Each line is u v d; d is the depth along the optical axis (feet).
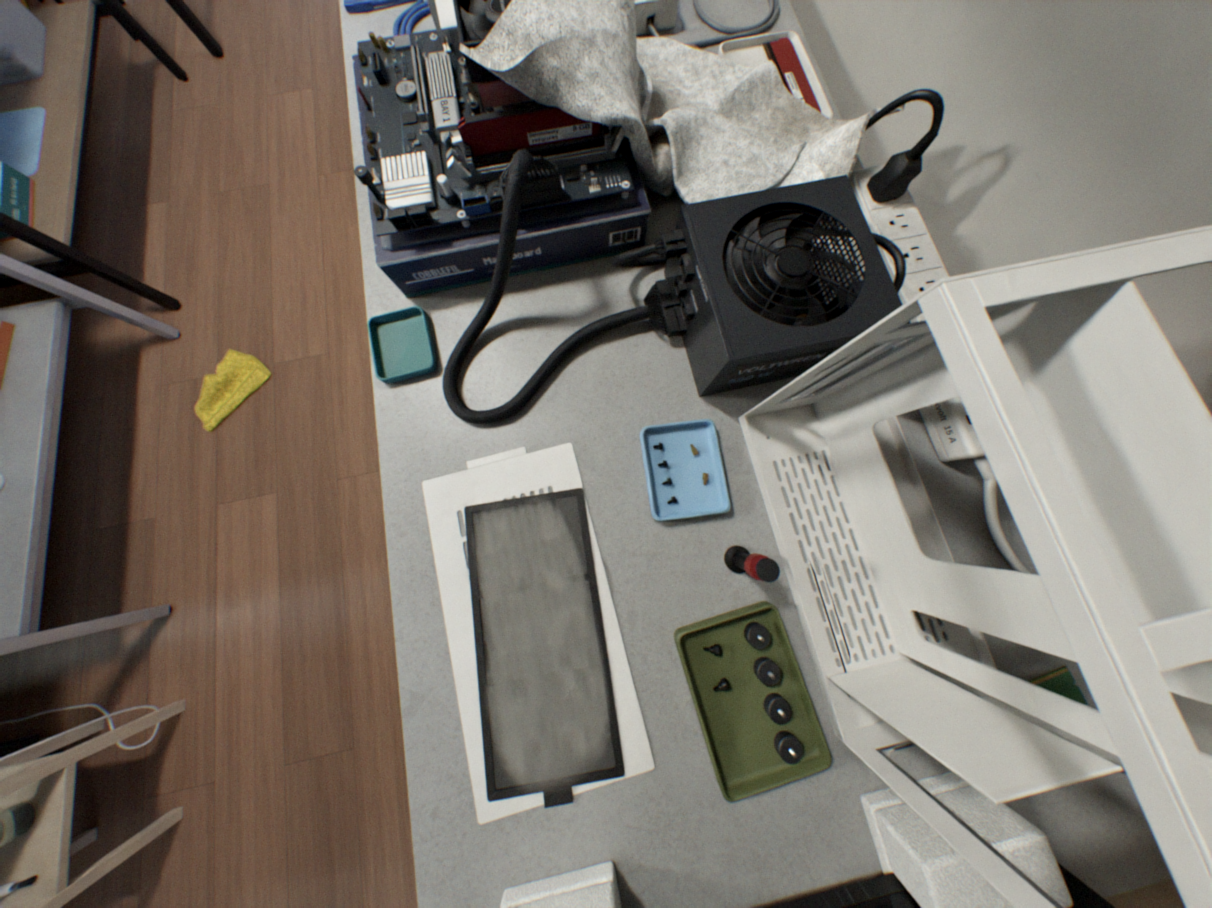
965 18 1.141
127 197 4.284
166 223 4.209
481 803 0.920
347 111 4.555
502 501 1.074
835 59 1.624
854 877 0.893
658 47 1.391
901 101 0.991
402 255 1.065
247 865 2.933
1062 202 1.015
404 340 1.184
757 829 0.913
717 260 0.934
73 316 3.959
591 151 1.053
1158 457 0.468
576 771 0.932
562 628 0.999
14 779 2.255
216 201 4.273
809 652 0.998
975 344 0.437
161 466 3.614
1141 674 0.362
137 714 3.158
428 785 0.933
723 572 1.042
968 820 0.807
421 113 1.031
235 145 4.444
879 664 0.984
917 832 0.806
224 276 4.063
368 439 3.672
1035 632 0.652
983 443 0.448
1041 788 0.565
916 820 0.832
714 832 0.912
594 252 1.219
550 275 1.244
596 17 0.948
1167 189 0.842
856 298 0.972
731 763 0.935
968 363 0.446
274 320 3.950
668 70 1.392
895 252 0.956
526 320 1.209
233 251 4.131
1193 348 0.852
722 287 0.918
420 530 1.066
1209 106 0.769
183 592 3.367
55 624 3.310
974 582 0.744
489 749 0.941
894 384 0.833
